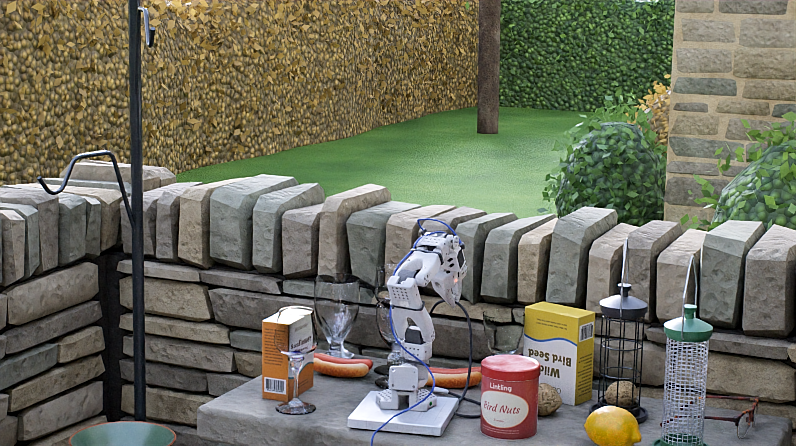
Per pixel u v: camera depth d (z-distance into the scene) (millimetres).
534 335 2688
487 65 12440
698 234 2864
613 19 14334
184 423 3232
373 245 2978
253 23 10764
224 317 3129
